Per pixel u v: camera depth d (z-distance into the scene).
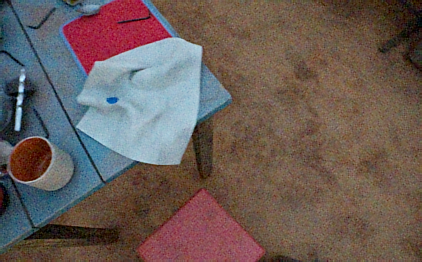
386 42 1.586
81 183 0.469
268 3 1.641
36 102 0.523
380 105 1.414
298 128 1.338
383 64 1.520
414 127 1.377
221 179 1.229
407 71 1.513
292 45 1.526
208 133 0.723
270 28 1.564
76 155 0.487
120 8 0.617
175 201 1.183
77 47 0.571
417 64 1.507
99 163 0.485
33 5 0.618
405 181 1.263
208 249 0.708
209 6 1.606
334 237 1.155
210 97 0.544
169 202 1.180
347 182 1.249
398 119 1.389
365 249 1.139
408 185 1.256
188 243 0.711
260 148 1.291
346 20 1.630
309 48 1.526
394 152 1.317
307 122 1.353
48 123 0.507
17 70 0.548
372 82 1.466
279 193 1.217
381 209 1.208
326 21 1.615
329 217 1.186
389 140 1.340
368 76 1.480
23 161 0.433
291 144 1.306
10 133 0.496
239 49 1.495
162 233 0.717
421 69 1.503
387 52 1.556
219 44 1.501
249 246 0.716
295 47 1.522
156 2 1.601
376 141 1.334
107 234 1.003
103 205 1.158
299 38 1.549
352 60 1.514
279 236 1.149
